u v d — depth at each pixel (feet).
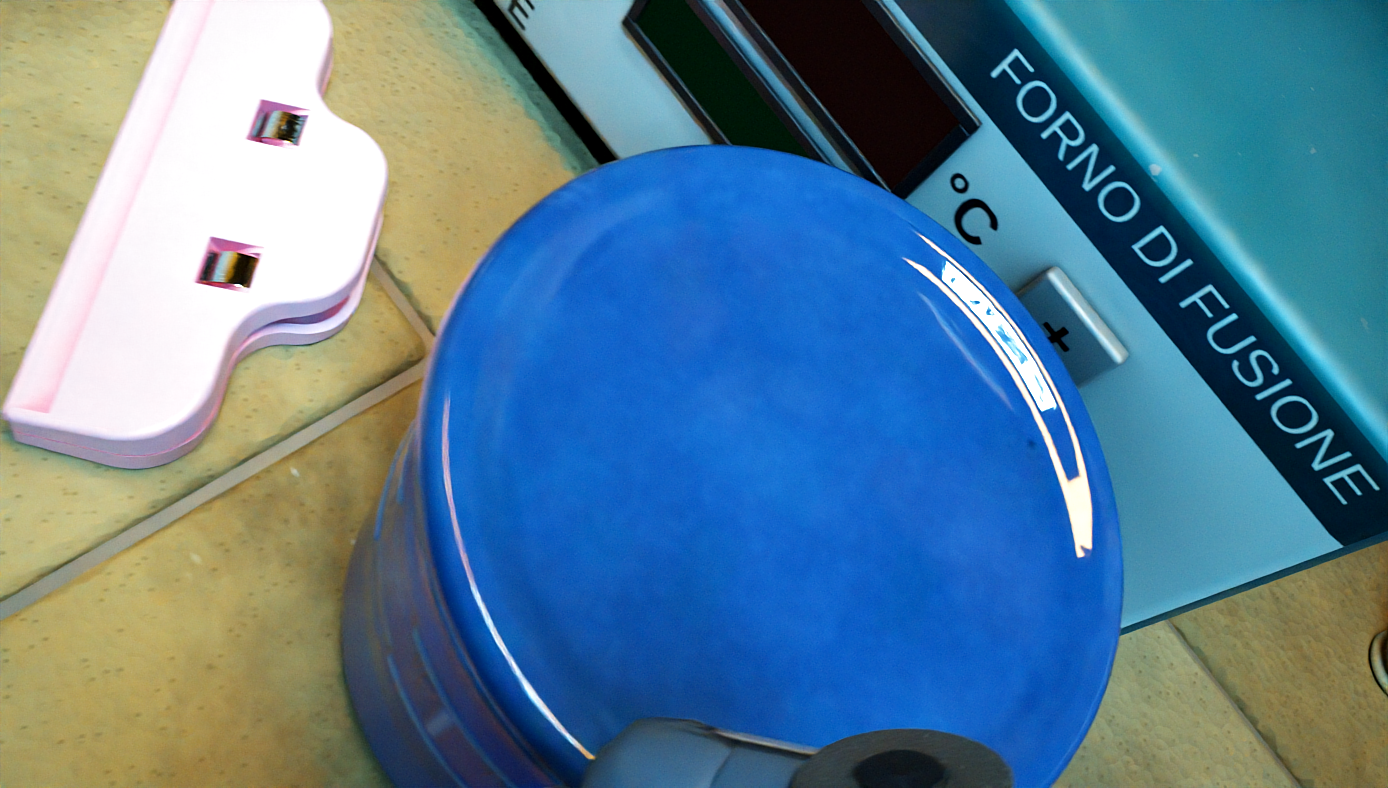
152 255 0.839
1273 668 1.127
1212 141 0.703
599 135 1.003
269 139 0.900
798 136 0.844
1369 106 0.774
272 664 0.815
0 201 0.865
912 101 0.768
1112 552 0.691
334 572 0.853
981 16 0.710
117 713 0.771
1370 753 1.131
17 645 0.765
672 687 0.577
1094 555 0.688
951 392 0.706
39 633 0.772
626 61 0.937
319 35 0.941
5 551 0.782
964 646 0.645
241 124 0.896
